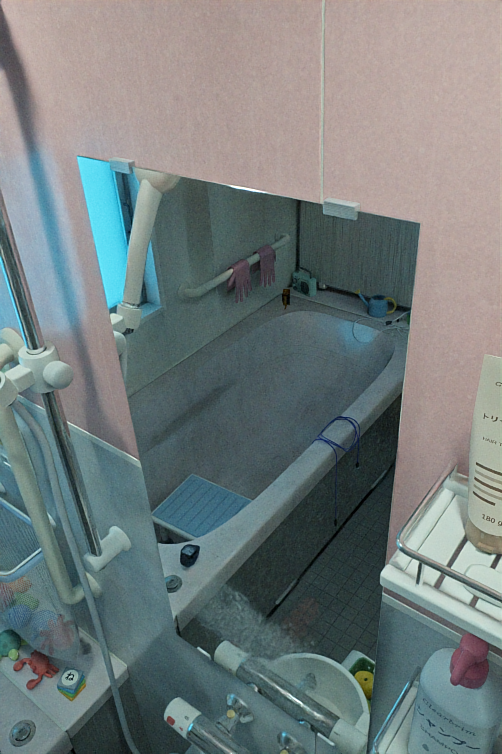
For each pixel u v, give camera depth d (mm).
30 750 1342
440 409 555
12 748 1348
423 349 535
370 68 446
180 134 585
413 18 413
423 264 496
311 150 508
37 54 651
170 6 523
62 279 833
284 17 467
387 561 703
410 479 619
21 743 1352
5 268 775
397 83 440
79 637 1558
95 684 1456
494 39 390
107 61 596
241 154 553
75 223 754
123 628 1374
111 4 560
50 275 847
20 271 784
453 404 544
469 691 586
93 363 891
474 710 582
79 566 1081
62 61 633
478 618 463
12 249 765
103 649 1233
